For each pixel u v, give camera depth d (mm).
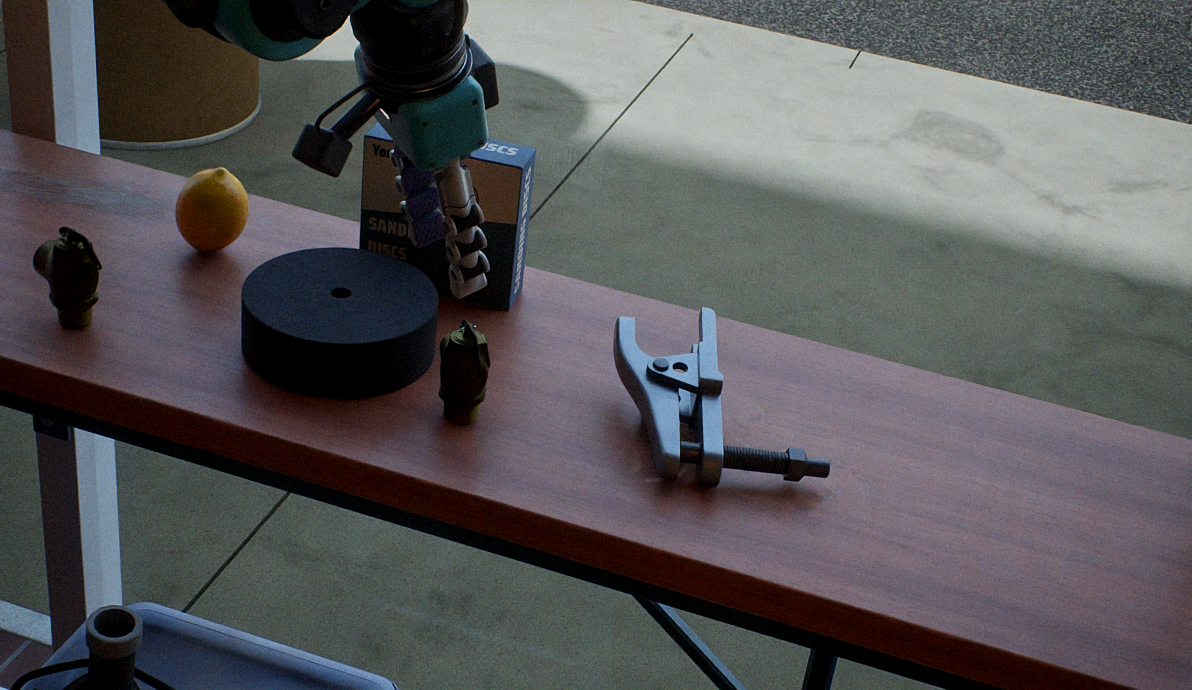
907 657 1153
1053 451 1342
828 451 1305
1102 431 1375
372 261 1374
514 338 1395
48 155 1579
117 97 3920
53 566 1938
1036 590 1186
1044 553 1224
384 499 1234
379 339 1274
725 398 1353
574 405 1320
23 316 1339
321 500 1315
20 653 2333
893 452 1314
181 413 1256
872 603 1153
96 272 1318
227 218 1422
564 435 1283
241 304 1311
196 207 1414
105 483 1921
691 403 1302
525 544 1212
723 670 1583
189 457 1337
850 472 1284
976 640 1132
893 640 1150
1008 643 1133
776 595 1163
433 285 1352
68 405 1289
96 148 1716
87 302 1320
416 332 1296
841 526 1224
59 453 1846
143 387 1274
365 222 1419
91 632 1189
